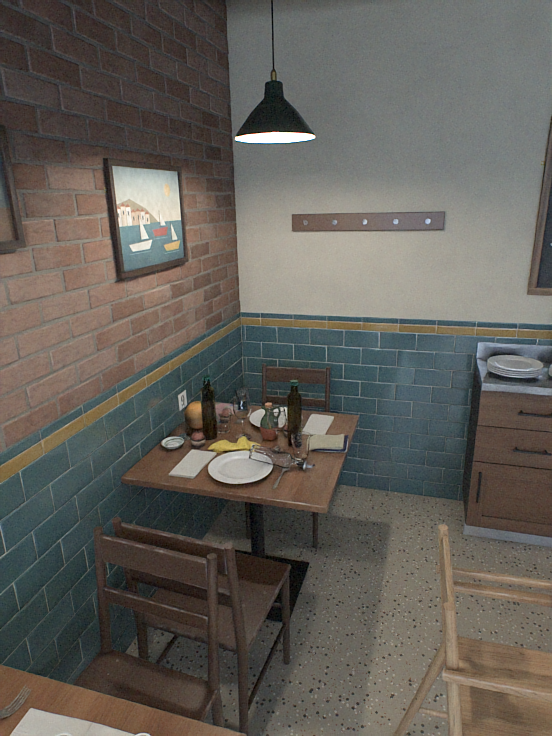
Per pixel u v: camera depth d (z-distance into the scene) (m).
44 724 1.022
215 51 2.497
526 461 2.463
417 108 2.474
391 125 2.530
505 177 2.460
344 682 1.930
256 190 2.821
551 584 1.324
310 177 2.718
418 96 2.457
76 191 1.606
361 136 2.584
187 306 2.394
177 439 2.206
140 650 1.679
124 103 1.814
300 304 2.956
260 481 1.888
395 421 3.017
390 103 2.501
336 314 2.914
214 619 1.359
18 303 1.411
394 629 2.161
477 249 2.596
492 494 2.574
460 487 3.031
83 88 1.600
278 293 2.973
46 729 1.012
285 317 3.009
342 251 2.792
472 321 2.715
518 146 2.405
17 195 1.378
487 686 1.063
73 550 1.711
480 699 1.254
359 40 2.454
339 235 2.770
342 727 1.766
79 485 1.717
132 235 1.898
